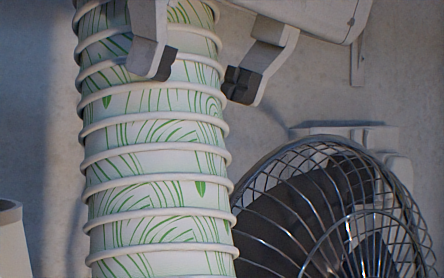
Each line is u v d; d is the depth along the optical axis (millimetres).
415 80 1125
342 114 1040
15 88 760
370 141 1008
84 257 821
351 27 537
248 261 598
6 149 760
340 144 685
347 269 733
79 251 817
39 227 787
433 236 1180
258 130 953
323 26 522
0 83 751
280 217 651
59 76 787
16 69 759
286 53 522
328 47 1014
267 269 599
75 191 809
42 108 779
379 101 1082
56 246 800
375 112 1079
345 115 1043
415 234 696
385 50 1081
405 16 1101
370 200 976
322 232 667
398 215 1127
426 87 1142
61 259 805
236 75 520
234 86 521
